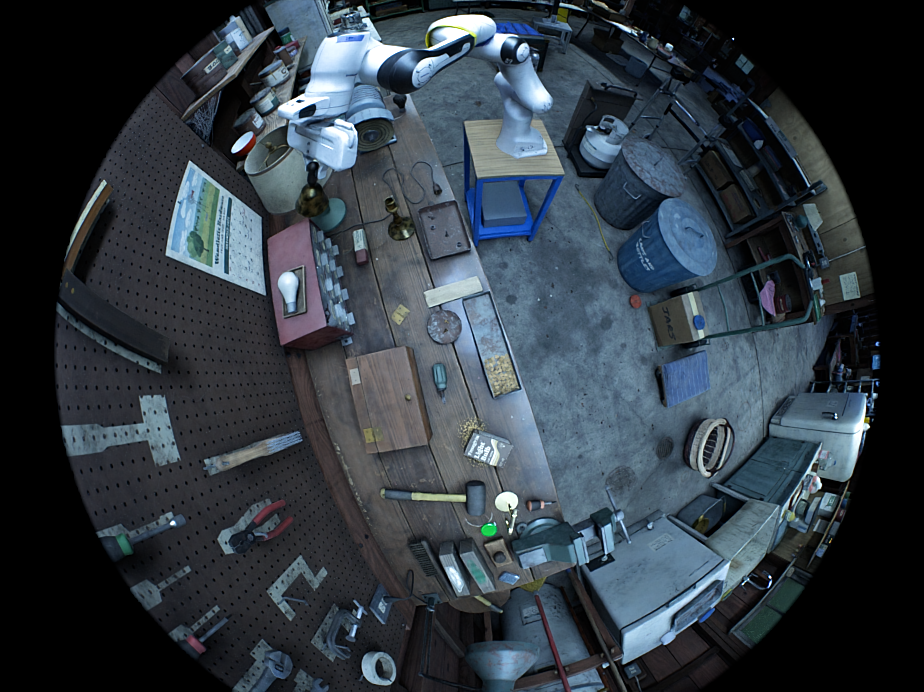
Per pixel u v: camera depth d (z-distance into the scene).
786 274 1.339
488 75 1.897
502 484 0.833
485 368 0.850
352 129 0.345
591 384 1.726
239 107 0.559
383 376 0.740
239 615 0.182
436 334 0.855
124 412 0.161
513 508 0.823
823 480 0.699
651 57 2.042
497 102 1.865
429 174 0.892
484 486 0.792
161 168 0.211
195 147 0.309
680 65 1.193
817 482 0.646
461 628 1.261
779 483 1.009
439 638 0.957
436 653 0.823
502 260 1.771
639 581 1.067
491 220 1.544
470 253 0.874
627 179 1.298
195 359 0.361
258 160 0.525
